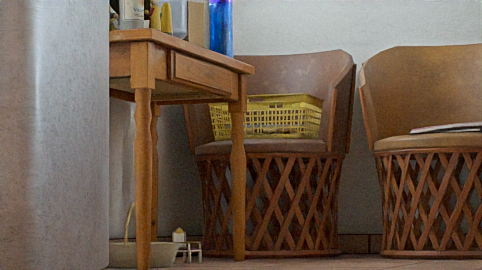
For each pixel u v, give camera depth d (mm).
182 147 4151
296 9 4338
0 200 1805
